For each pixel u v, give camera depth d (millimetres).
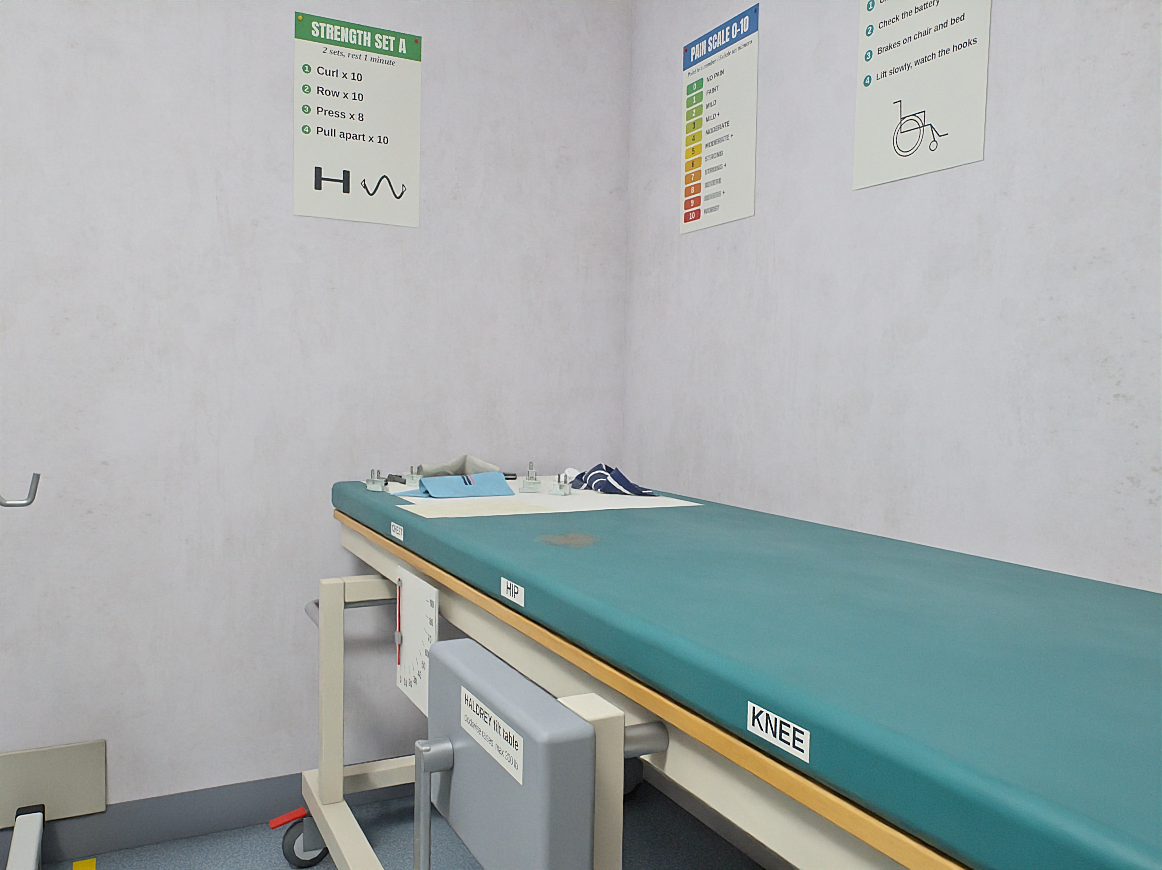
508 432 2281
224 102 1947
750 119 1936
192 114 1921
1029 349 1358
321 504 2085
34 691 1851
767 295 1893
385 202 2110
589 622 949
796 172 1811
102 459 1882
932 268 1516
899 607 944
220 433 1981
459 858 1927
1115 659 772
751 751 721
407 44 2113
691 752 821
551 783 748
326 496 2089
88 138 1839
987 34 1416
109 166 1858
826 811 645
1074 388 1295
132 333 1894
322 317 2063
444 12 2149
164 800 1968
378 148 2096
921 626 869
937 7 1500
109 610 1903
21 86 1783
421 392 2176
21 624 1834
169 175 1908
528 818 766
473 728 878
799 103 1802
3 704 1828
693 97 2122
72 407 1853
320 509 2085
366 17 2070
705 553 1232
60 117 1815
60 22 1806
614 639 903
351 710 2143
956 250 1473
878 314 1622
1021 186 1368
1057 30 1314
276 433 2033
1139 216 1212
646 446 2321
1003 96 1394
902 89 1567
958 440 1472
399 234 2131
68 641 1873
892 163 1588
